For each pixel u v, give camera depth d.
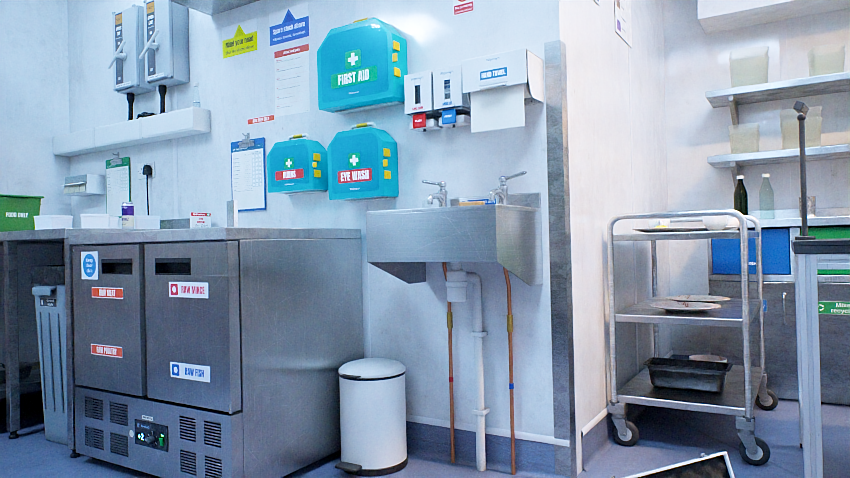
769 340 3.021
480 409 2.181
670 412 2.857
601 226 2.445
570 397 2.065
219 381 1.927
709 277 3.162
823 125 3.256
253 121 2.849
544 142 2.102
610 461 2.244
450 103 2.183
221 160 2.968
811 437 1.654
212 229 1.923
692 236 2.274
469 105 2.209
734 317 2.243
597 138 2.428
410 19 2.389
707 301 2.646
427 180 2.287
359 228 2.525
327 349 2.283
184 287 2.015
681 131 3.628
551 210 2.086
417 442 2.376
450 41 2.295
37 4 3.542
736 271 3.098
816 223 2.895
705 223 2.351
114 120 3.435
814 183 3.279
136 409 2.157
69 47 3.676
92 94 3.550
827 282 3.213
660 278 3.420
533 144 2.123
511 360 2.140
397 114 2.423
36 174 3.514
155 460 2.101
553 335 2.084
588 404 2.243
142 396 2.183
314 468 2.243
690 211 2.264
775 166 3.374
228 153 2.942
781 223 2.970
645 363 2.528
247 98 2.871
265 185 2.801
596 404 2.328
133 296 2.163
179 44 3.041
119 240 2.186
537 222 2.073
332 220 2.601
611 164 2.597
